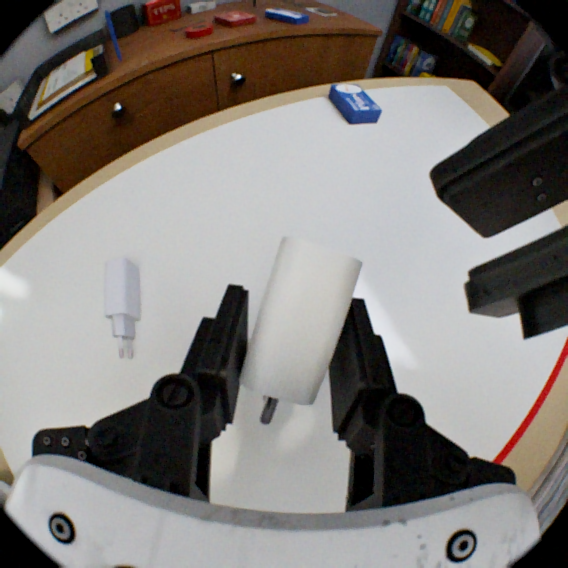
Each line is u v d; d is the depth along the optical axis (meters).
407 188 0.313
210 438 0.064
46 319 0.226
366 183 0.308
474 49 0.559
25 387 0.196
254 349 0.080
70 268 0.247
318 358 0.078
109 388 0.215
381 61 1.002
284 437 0.218
